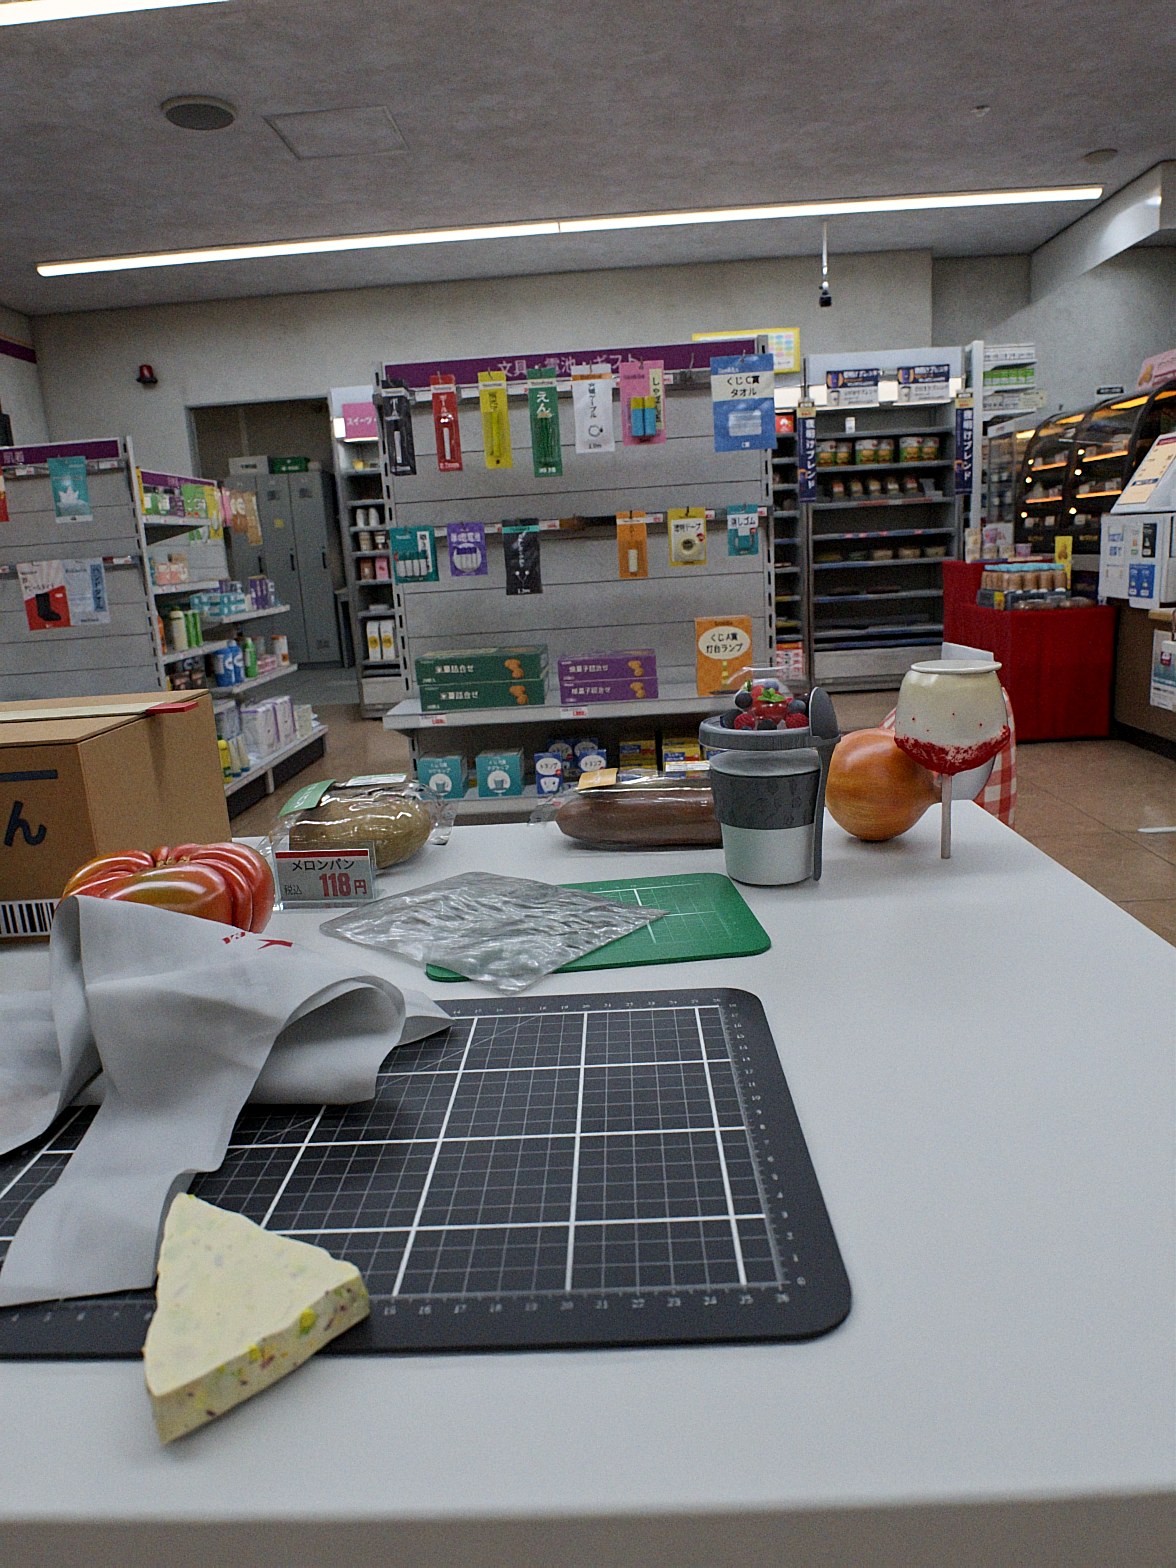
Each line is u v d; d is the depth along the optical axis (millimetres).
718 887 621
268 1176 353
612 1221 319
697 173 4827
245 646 4655
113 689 3411
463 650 2374
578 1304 284
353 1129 380
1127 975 472
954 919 555
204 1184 350
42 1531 230
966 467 5888
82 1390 266
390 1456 241
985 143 4623
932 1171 338
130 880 514
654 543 2385
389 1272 301
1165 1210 310
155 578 3709
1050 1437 234
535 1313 282
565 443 2340
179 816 713
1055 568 4910
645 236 5785
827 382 5799
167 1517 229
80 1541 230
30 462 3248
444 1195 337
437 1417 252
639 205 5242
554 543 2391
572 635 2437
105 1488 236
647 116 4138
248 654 4660
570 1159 353
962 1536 223
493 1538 226
